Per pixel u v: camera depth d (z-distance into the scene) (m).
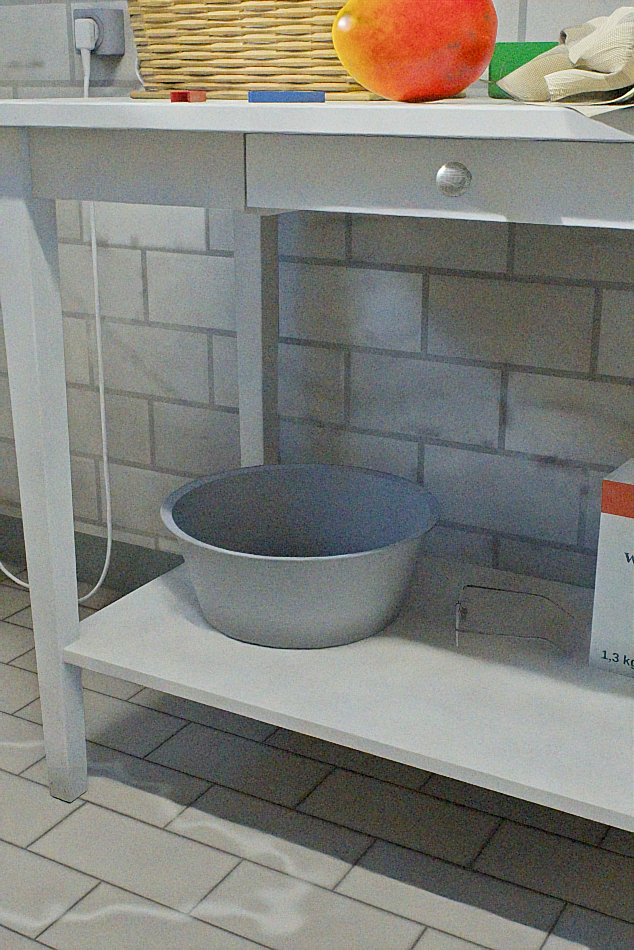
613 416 1.600
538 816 1.495
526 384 1.650
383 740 1.250
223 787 1.556
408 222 1.671
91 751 1.640
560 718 1.293
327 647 1.455
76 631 1.469
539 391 1.643
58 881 1.374
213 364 1.907
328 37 1.197
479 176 1.025
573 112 0.924
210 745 1.654
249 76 1.269
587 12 1.474
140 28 1.323
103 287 1.976
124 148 1.202
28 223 1.282
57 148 1.245
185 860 1.411
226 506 1.648
